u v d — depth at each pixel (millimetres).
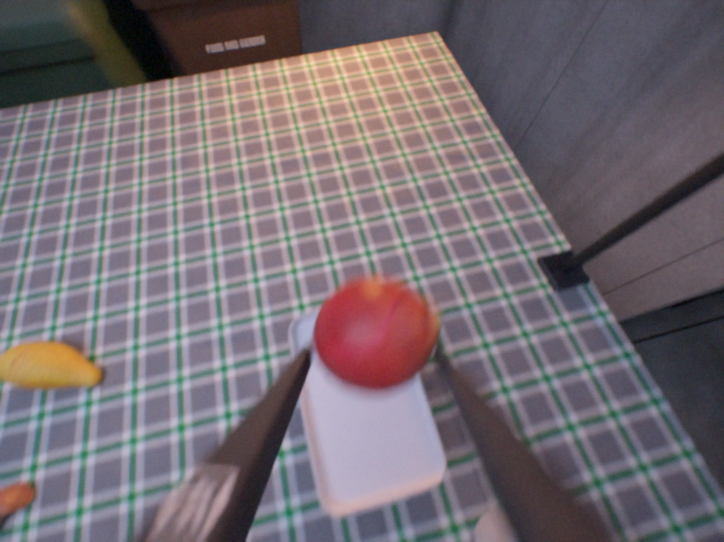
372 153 639
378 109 691
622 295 1102
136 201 601
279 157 639
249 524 92
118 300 519
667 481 402
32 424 444
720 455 1186
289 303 511
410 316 163
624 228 391
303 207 588
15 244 567
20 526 396
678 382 1294
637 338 1370
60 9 710
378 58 763
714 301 1431
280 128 673
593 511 78
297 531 389
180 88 732
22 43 732
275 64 761
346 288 183
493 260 535
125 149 657
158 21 920
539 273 524
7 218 591
